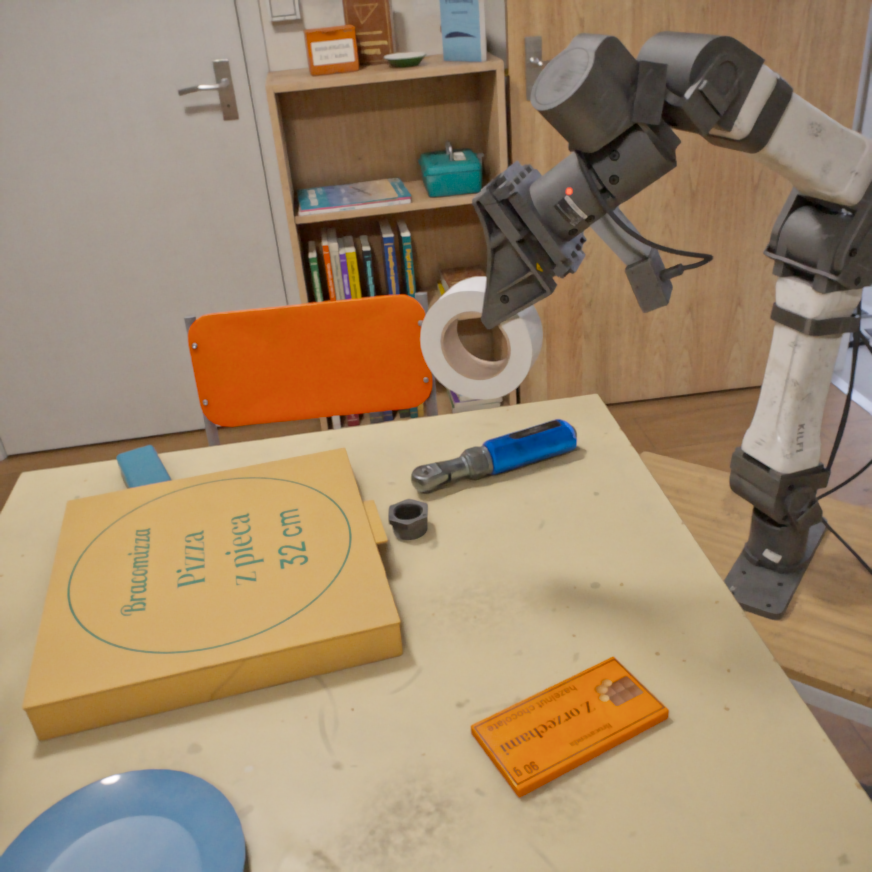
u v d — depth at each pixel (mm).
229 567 889
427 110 2402
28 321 2545
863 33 2262
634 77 640
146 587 872
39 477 1162
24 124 2291
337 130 2394
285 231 2507
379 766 715
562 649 814
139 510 994
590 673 771
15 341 2568
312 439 1193
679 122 672
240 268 2557
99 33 2214
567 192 691
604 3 2161
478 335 2753
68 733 769
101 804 692
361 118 2388
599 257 2485
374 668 811
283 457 1158
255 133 2382
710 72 640
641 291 717
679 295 2570
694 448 2478
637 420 2639
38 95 2263
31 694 756
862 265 796
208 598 849
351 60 2154
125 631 817
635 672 782
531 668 796
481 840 650
